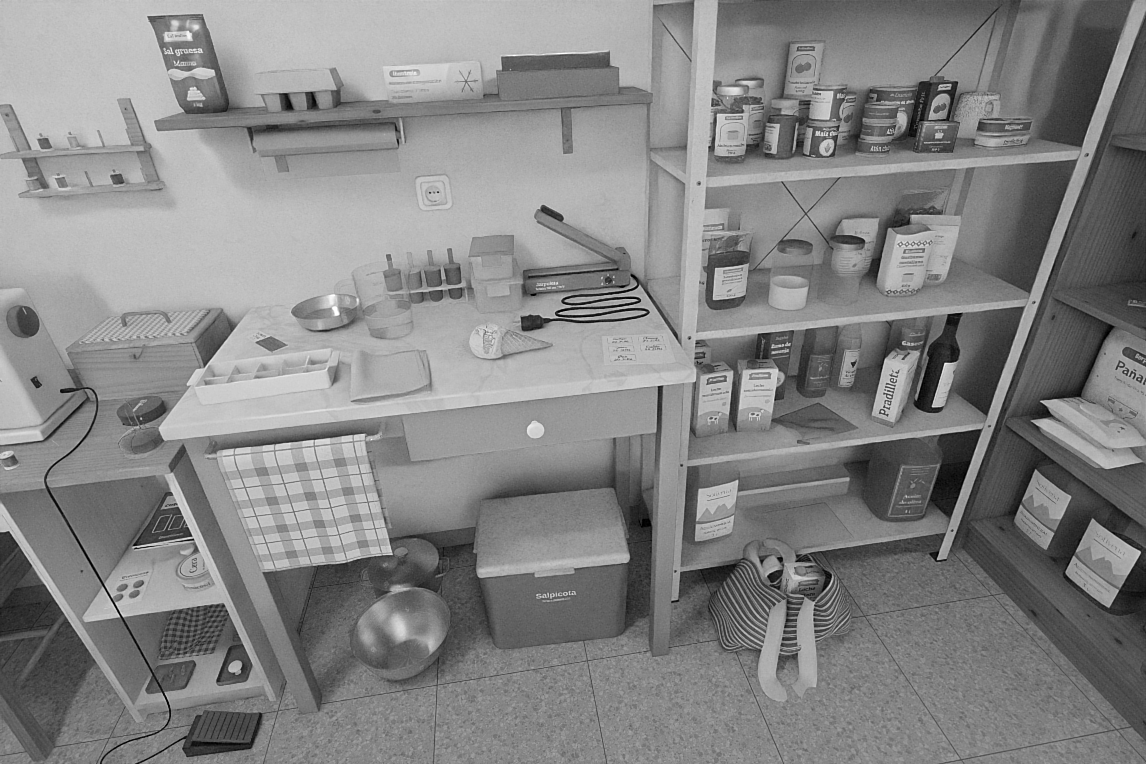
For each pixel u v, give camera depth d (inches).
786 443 63.47
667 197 62.46
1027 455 70.72
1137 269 60.23
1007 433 68.49
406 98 51.12
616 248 62.72
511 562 60.86
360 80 53.30
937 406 66.63
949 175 65.99
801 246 55.73
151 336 54.21
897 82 60.37
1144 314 54.51
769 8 55.44
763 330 55.54
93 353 53.52
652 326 54.17
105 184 54.20
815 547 70.89
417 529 78.51
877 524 73.69
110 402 55.42
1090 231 57.27
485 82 54.86
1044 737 56.95
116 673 58.09
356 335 54.74
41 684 65.36
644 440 76.82
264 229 58.05
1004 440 68.96
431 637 67.93
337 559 49.47
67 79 50.11
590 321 55.06
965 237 69.98
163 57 47.73
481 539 63.74
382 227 59.61
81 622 54.29
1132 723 57.38
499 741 58.42
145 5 48.55
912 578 73.39
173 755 58.38
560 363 48.88
